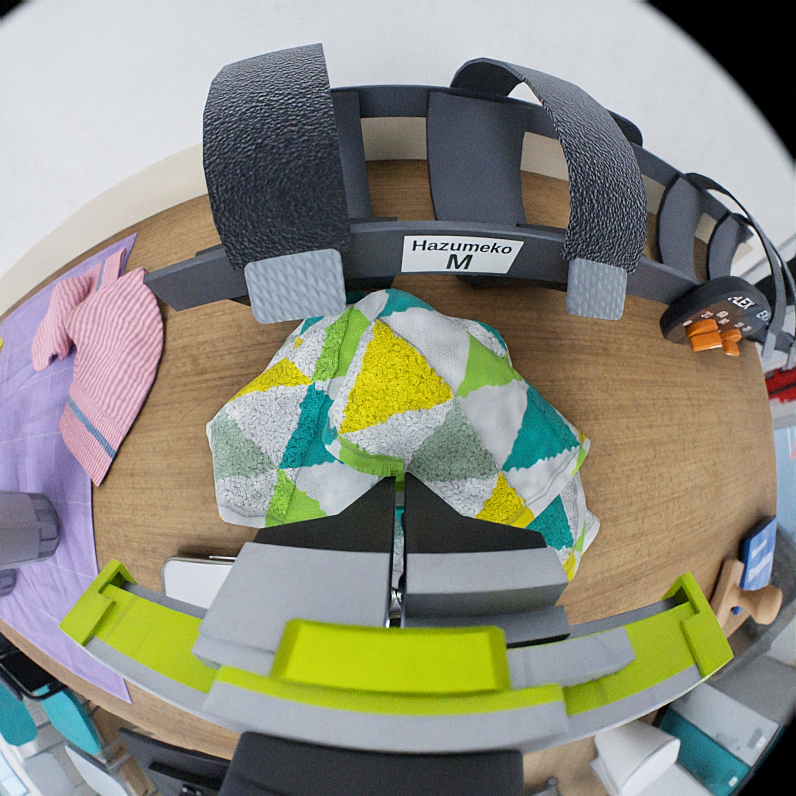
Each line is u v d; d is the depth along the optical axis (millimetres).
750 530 84
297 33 64
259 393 131
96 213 173
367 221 76
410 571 60
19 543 120
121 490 163
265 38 65
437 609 57
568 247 65
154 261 188
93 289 190
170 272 81
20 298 233
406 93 93
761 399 92
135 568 155
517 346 143
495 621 53
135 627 58
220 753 130
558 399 136
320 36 68
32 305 219
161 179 165
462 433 111
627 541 118
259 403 131
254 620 52
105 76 53
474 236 72
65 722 587
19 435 191
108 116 88
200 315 171
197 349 168
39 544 138
